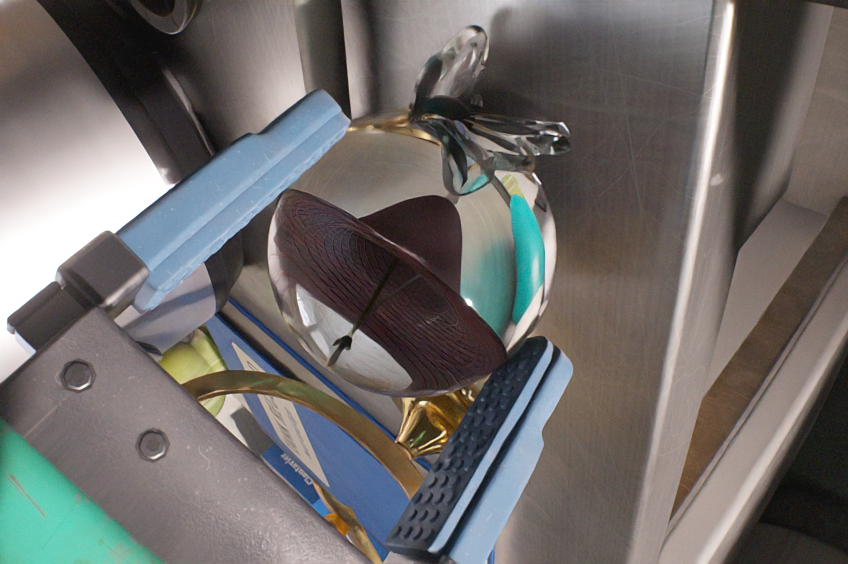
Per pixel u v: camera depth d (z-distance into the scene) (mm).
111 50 298
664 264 158
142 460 89
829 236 767
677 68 125
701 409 623
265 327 477
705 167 135
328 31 180
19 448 81
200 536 90
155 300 115
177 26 226
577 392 221
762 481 734
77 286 97
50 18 287
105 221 292
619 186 154
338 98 198
